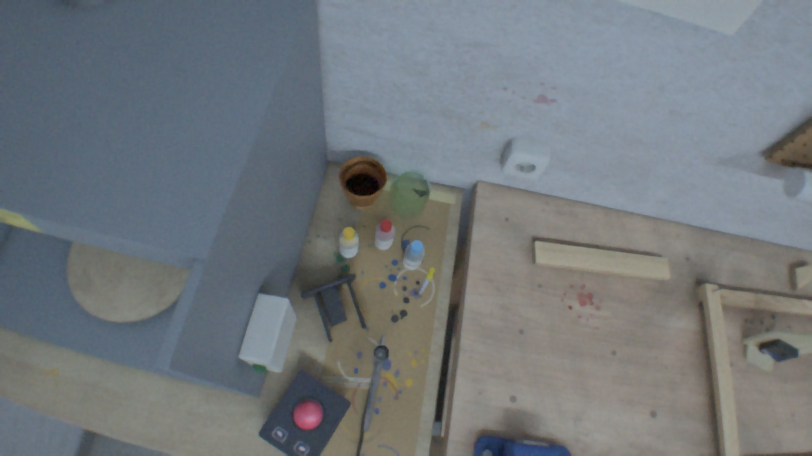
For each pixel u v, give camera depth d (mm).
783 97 648
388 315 868
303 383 749
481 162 933
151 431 705
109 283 777
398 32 665
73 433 1225
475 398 774
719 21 558
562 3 580
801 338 790
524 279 895
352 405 782
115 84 485
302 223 848
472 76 721
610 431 778
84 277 773
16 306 748
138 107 475
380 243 892
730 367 869
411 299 890
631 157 842
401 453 756
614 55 641
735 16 546
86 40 508
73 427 1224
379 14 641
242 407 750
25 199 405
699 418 810
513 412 771
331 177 992
